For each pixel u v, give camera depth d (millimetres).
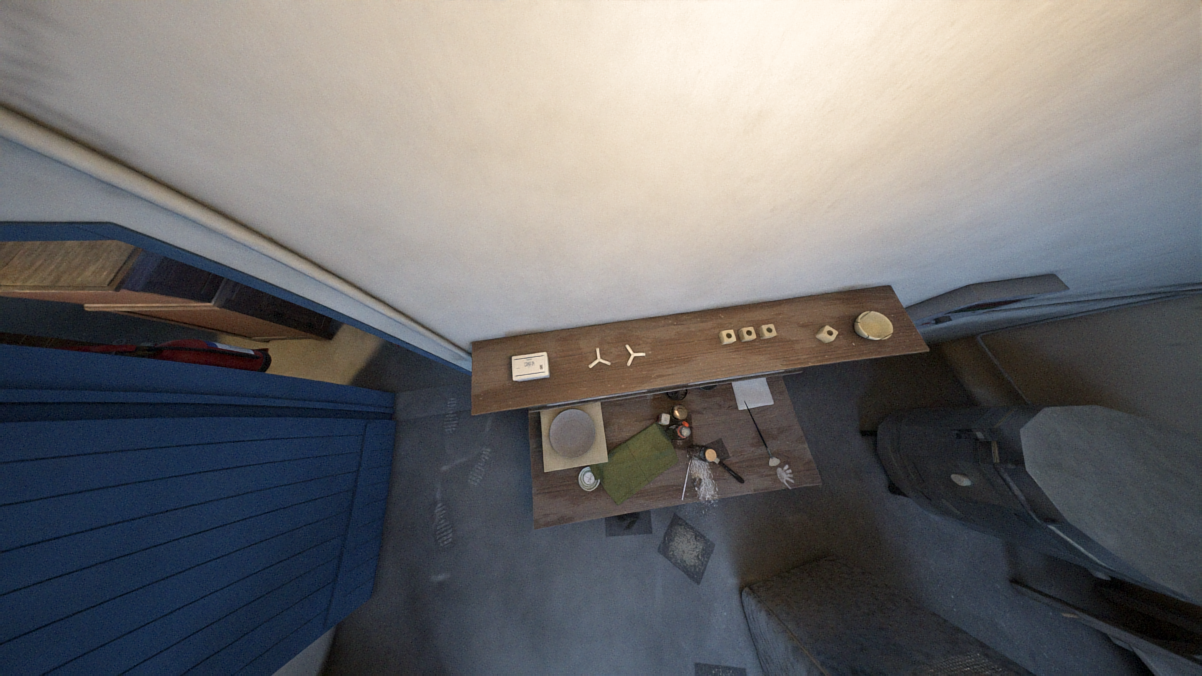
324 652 1833
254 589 1385
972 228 704
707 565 1962
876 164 461
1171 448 1462
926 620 1439
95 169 316
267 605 1428
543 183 396
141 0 237
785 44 293
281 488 1479
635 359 894
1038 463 1426
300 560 1545
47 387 1044
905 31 308
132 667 1140
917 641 1365
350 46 254
